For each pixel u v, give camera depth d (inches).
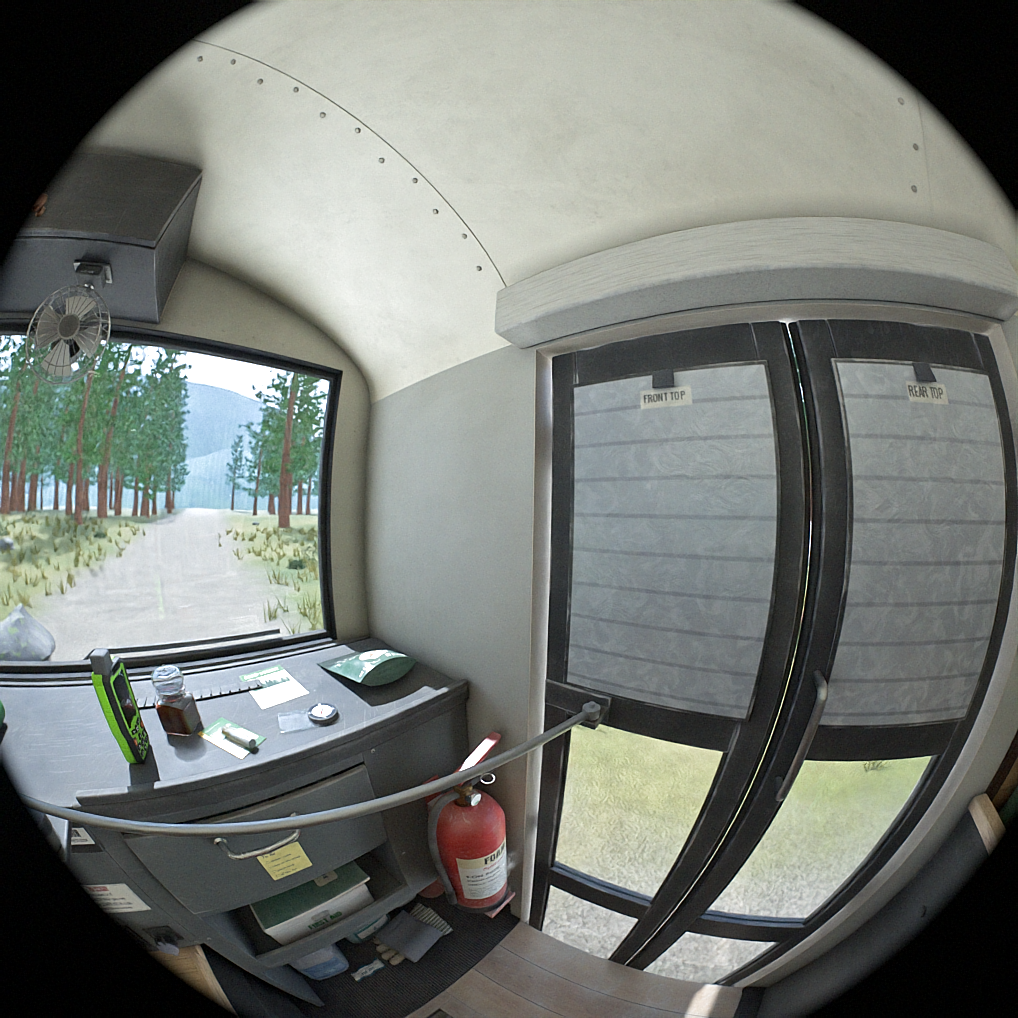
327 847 10.66
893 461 8.29
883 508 8.71
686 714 14.15
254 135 5.42
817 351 10.38
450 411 23.78
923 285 4.37
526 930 17.45
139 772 4.60
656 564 15.52
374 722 15.56
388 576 28.78
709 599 13.85
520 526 19.81
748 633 12.56
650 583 15.67
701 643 13.92
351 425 30.02
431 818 13.99
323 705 16.28
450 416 23.76
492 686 21.14
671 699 14.55
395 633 28.36
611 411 16.97
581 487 18.07
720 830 11.49
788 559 11.79
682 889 11.55
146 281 7.67
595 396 17.52
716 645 13.46
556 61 4.56
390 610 28.73
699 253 10.41
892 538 8.37
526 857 19.63
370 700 18.66
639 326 15.46
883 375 8.16
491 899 14.30
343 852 11.36
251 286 18.54
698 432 14.25
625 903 13.77
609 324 16.00
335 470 28.85
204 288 14.78
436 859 13.25
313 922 7.71
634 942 11.90
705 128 6.12
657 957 9.95
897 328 7.18
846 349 9.37
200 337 15.88
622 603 16.53
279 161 8.10
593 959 12.19
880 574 8.69
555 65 4.79
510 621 20.21
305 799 10.75
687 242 10.65
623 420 16.58
